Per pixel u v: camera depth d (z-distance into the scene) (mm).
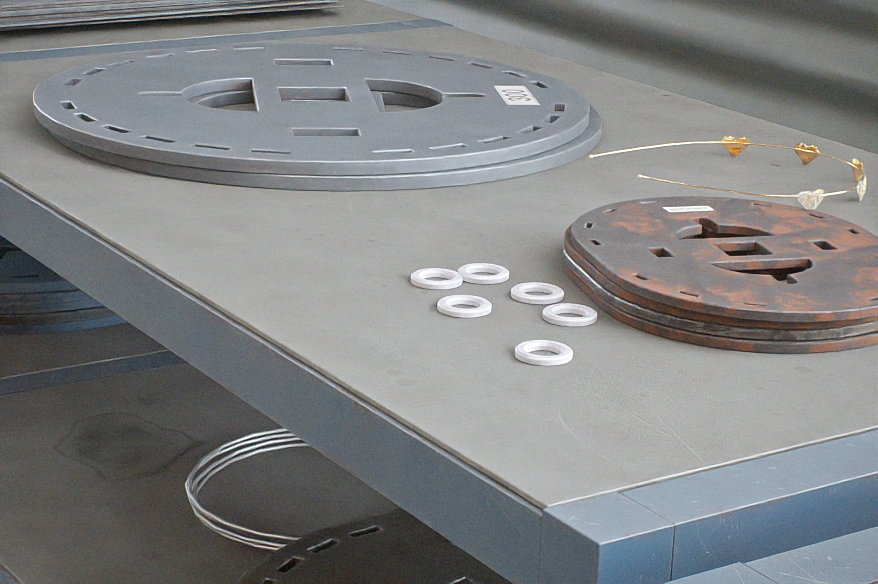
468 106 1481
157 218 1235
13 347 1887
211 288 1102
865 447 909
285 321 1052
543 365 998
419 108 1562
